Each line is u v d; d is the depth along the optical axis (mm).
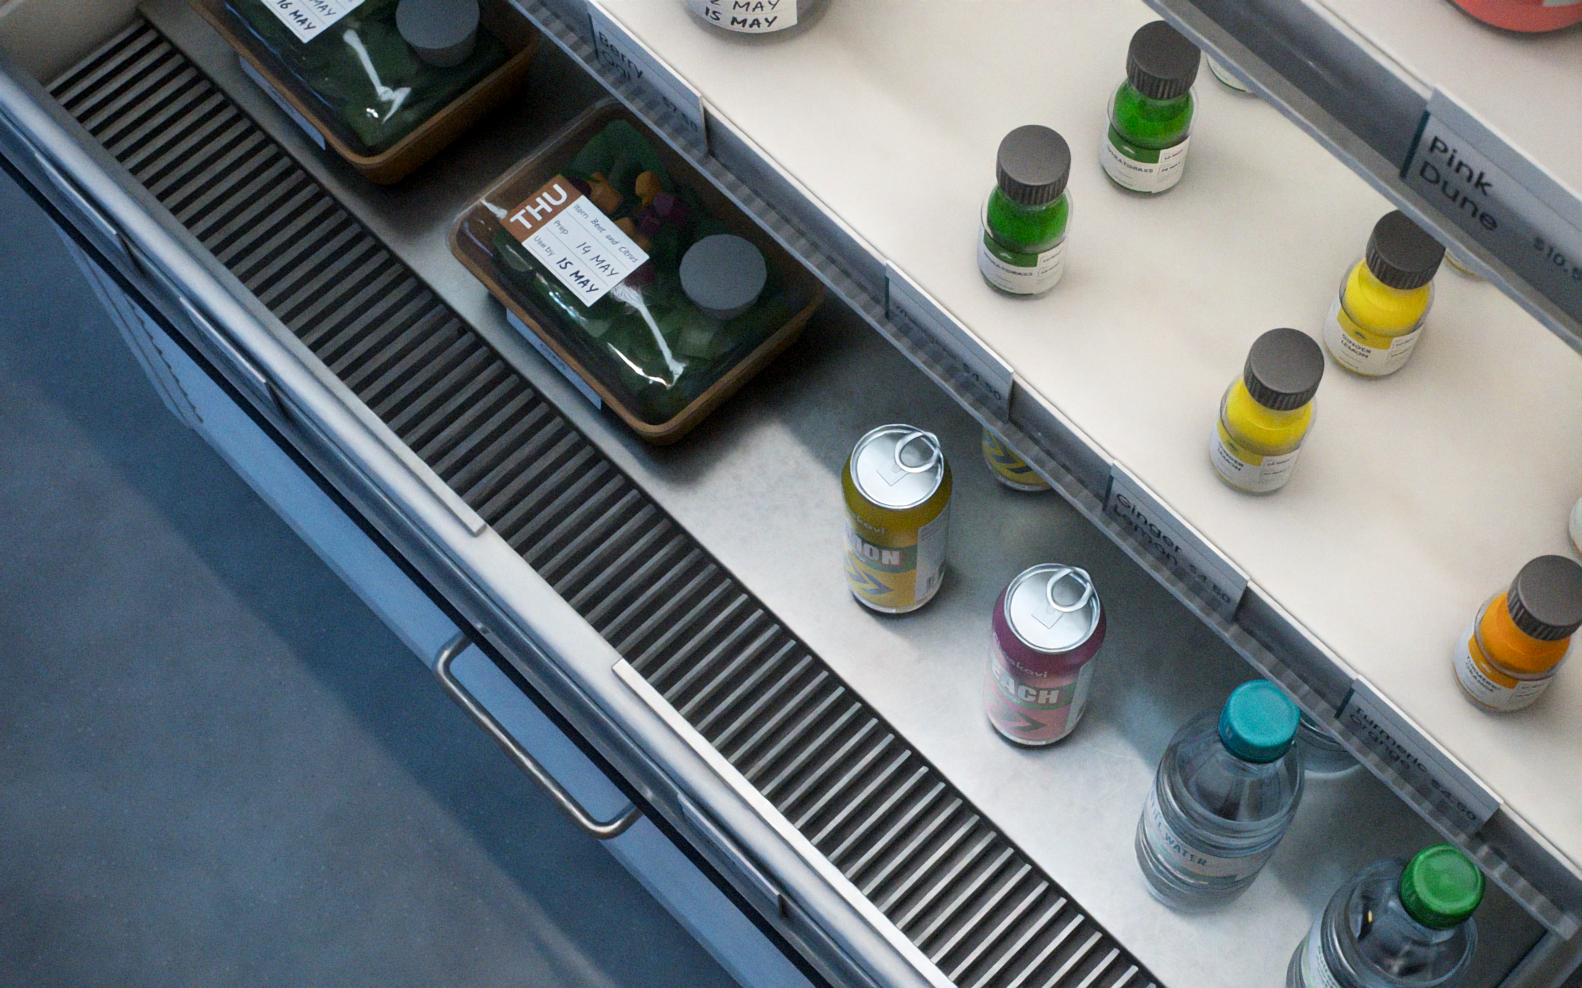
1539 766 857
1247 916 1128
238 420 1434
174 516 1700
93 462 1715
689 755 1103
